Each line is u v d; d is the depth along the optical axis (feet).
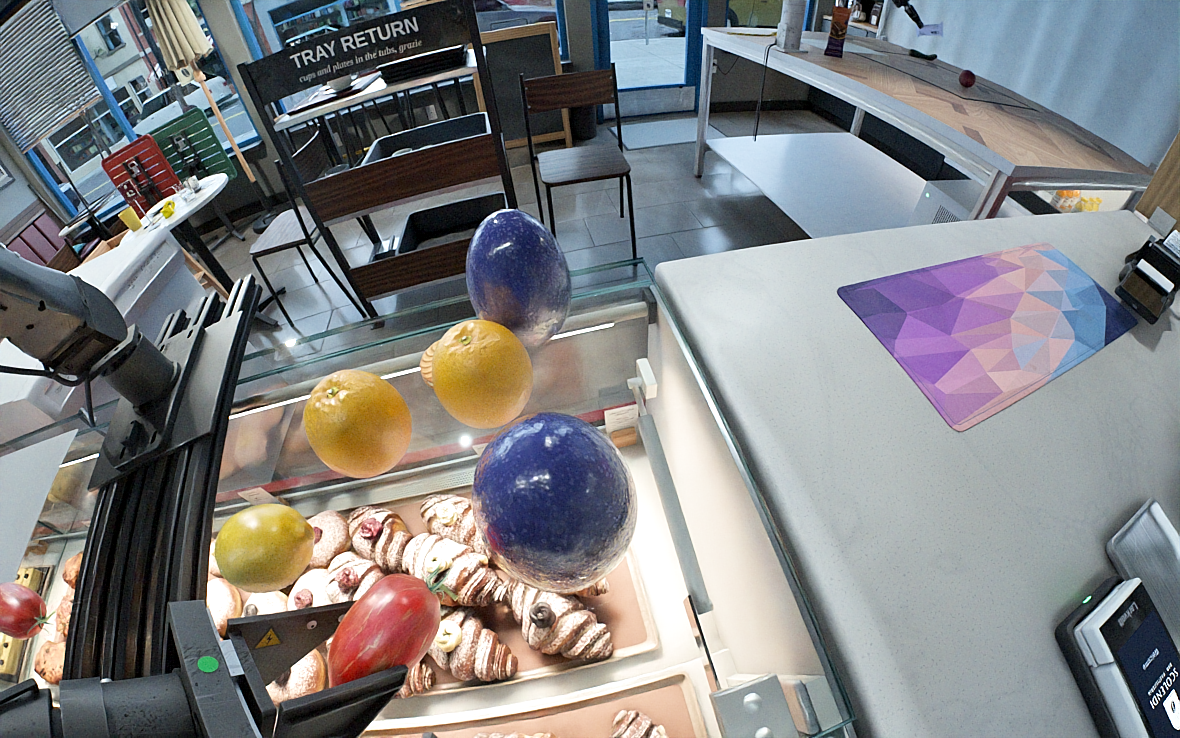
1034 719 0.512
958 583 0.734
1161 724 0.337
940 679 0.619
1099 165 2.426
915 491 0.890
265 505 0.758
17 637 0.533
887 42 6.012
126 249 2.498
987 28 4.165
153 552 0.794
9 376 1.574
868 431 1.011
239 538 0.671
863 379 1.120
